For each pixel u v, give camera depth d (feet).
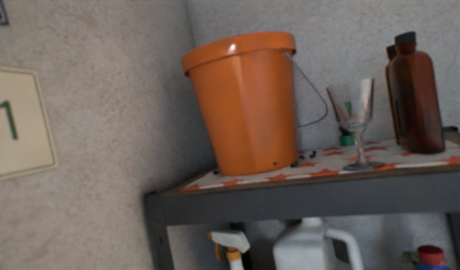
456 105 2.514
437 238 2.681
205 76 2.030
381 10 2.608
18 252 1.331
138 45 2.311
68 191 1.577
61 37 1.693
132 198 1.990
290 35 2.068
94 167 1.748
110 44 2.033
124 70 2.117
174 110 2.633
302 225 2.182
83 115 1.735
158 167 2.296
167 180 2.377
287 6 2.861
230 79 1.954
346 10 2.696
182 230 2.464
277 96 2.020
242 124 2.002
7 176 1.320
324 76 2.823
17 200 1.354
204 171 2.763
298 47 2.871
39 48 1.563
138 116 2.174
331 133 2.863
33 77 1.496
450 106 2.528
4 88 1.370
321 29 2.783
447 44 2.486
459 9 2.438
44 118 1.510
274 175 1.930
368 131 2.753
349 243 2.080
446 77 2.513
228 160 2.120
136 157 2.085
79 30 1.815
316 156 2.332
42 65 1.561
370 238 2.865
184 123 2.757
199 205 1.874
